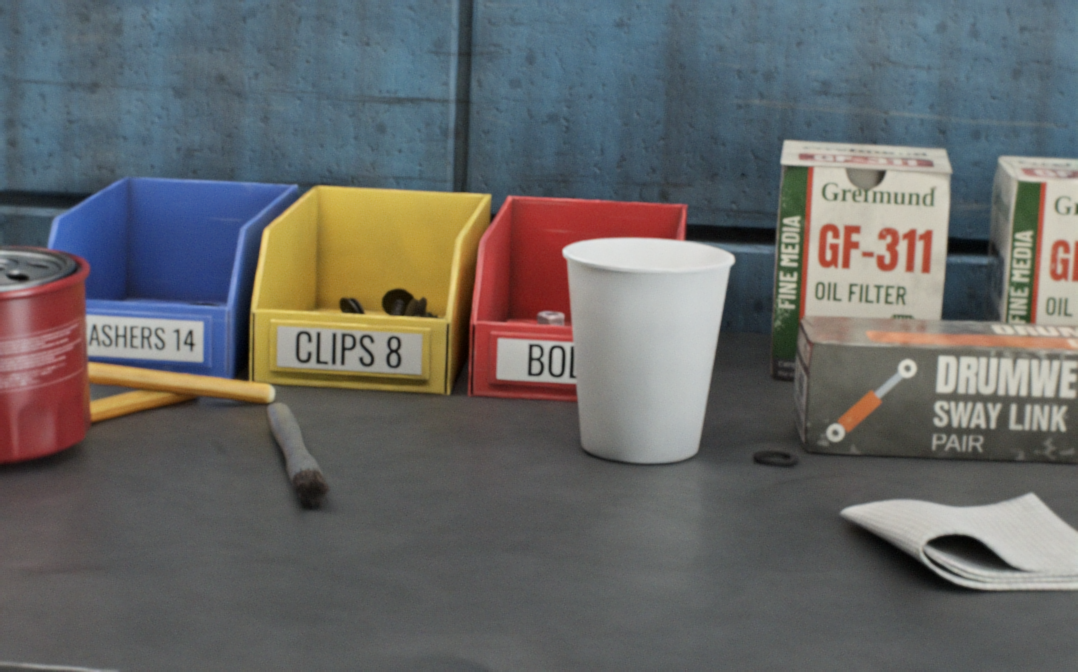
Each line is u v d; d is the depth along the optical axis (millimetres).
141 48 1475
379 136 1473
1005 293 1318
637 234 1453
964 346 1190
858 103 1445
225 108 1478
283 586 968
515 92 1460
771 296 1472
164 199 1474
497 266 1382
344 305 1417
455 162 1476
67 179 1495
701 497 1117
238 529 1040
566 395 1284
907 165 1335
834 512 1100
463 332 1345
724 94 1450
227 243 1476
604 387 1161
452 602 957
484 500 1099
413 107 1467
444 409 1259
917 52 1436
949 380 1189
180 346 1295
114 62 1478
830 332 1211
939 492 1139
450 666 886
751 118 1452
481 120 1465
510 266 1464
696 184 1462
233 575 979
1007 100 1437
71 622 915
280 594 958
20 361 1097
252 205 1470
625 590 980
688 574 1003
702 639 925
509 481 1131
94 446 1161
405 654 896
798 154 1360
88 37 1476
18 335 1094
